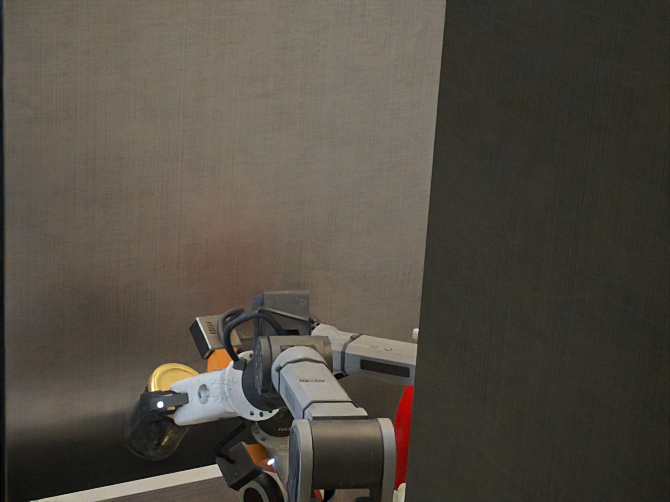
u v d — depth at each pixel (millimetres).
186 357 2485
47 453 2427
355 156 2510
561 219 597
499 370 641
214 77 2356
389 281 2615
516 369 631
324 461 1508
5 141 2241
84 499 2317
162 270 2418
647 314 564
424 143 2561
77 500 2314
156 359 2462
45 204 2298
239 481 2176
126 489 2349
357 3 2426
